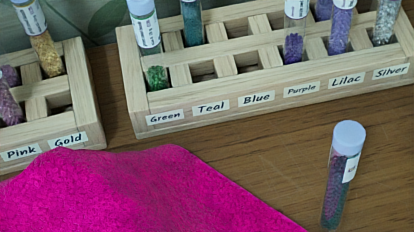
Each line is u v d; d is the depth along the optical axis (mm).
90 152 345
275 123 426
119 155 362
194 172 402
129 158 367
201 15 440
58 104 421
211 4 474
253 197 392
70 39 435
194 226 369
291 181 401
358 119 424
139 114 402
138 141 425
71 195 322
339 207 356
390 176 399
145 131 419
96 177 327
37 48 399
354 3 380
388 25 405
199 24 415
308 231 382
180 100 401
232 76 409
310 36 423
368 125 421
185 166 402
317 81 410
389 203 389
